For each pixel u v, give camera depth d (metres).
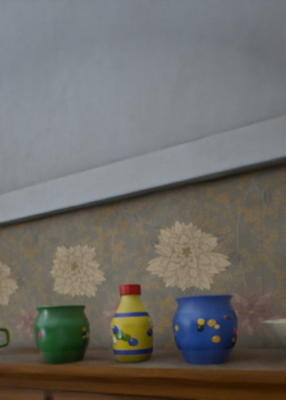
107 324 0.635
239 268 0.523
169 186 0.551
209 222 0.538
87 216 0.637
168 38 0.547
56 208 0.641
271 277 0.504
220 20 0.510
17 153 0.702
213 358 0.364
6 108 0.706
